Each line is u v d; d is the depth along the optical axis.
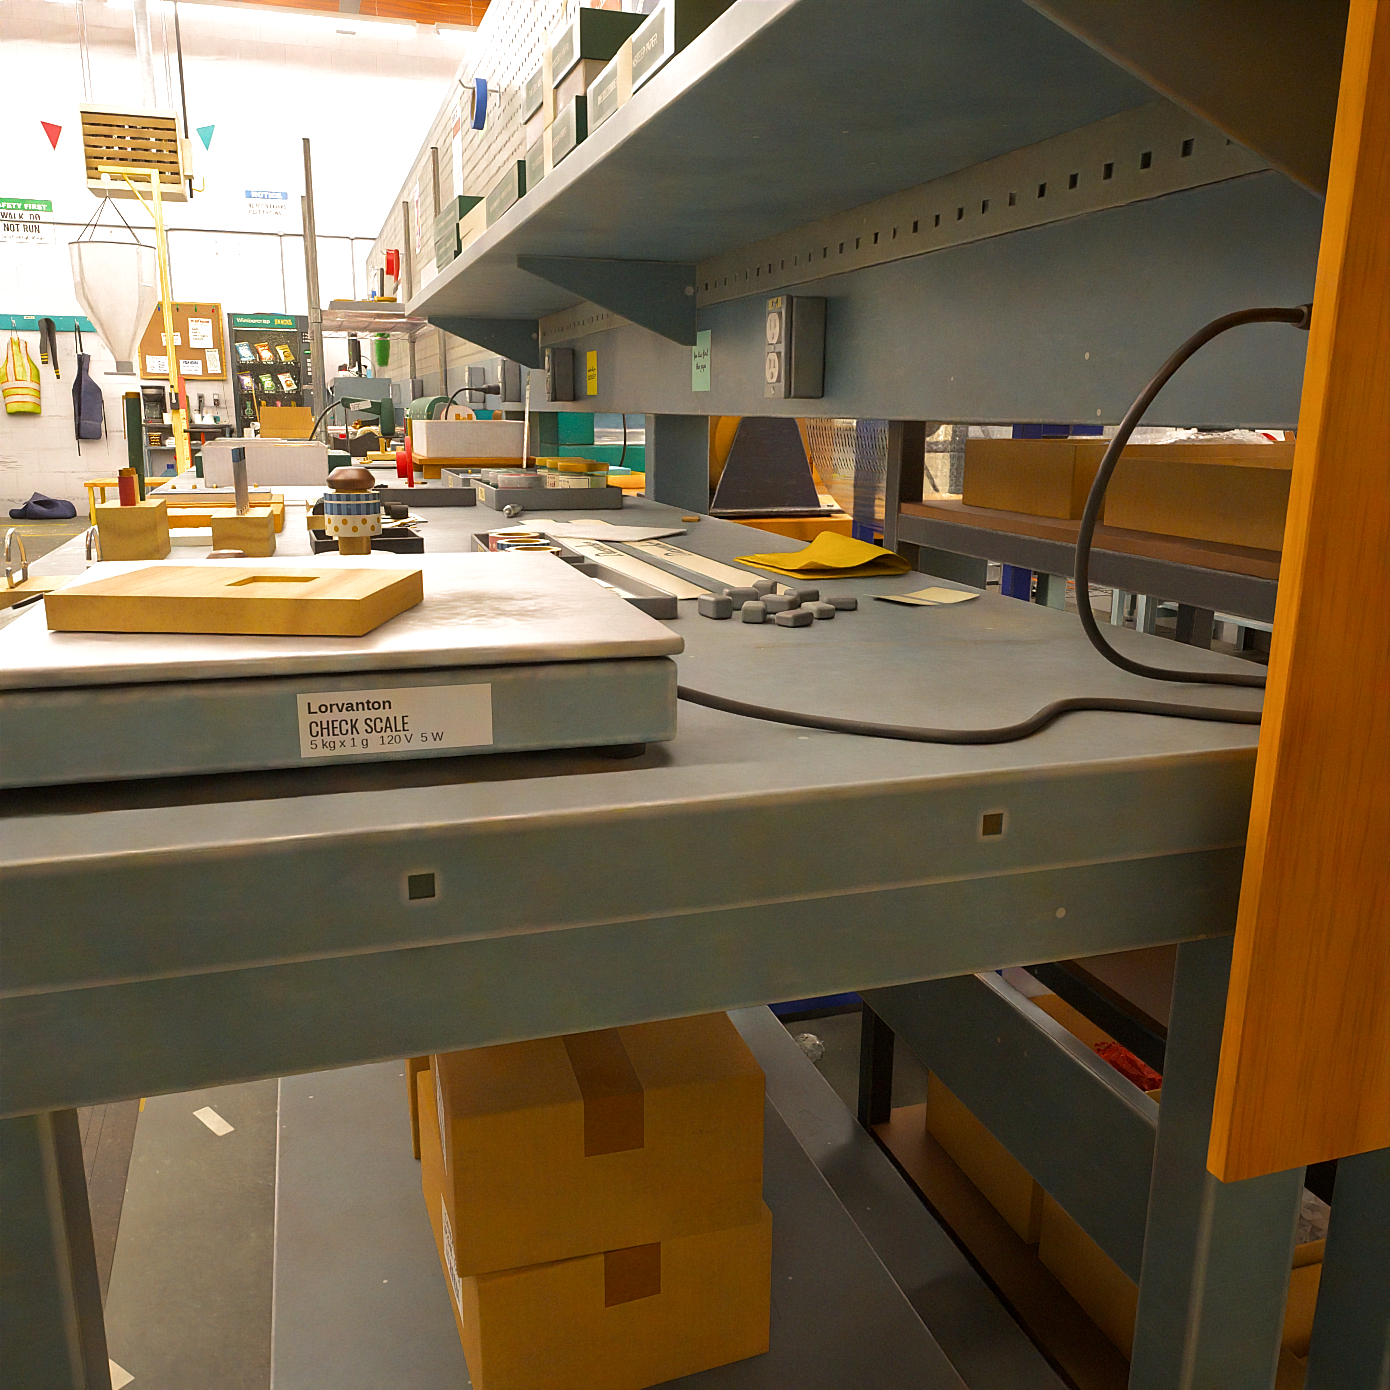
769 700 0.592
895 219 1.071
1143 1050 0.994
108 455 11.425
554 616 0.516
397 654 0.444
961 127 0.815
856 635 0.765
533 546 1.042
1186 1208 0.651
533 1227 0.944
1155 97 0.733
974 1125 1.401
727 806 0.447
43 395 11.147
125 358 8.525
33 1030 0.401
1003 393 0.923
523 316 2.548
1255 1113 0.512
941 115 0.782
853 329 1.162
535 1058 0.989
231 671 0.428
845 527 2.035
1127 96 0.731
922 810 0.473
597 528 1.380
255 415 11.392
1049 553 1.074
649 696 0.478
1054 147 0.844
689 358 1.649
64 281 10.992
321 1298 1.110
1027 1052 0.907
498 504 1.651
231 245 11.340
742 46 0.638
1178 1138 0.653
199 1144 1.742
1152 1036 0.982
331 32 11.193
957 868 0.485
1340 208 0.427
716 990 0.478
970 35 0.615
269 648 0.443
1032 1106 0.905
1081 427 1.505
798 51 0.645
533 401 2.751
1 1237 0.443
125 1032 0.410
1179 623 1.523
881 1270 1.153
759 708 0.535
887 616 0.837
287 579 0.522
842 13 0.583
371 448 3.360
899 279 1.069
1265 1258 0.658
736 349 1.472
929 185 1.011
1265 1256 0.657
